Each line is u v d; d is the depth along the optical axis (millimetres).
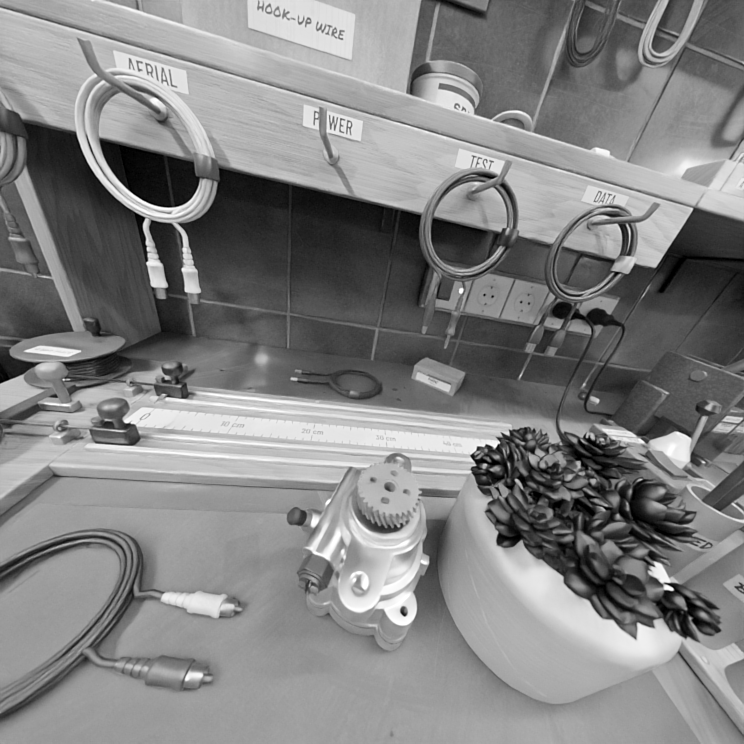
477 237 506
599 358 668
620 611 118
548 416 530
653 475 300
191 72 206
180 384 335
